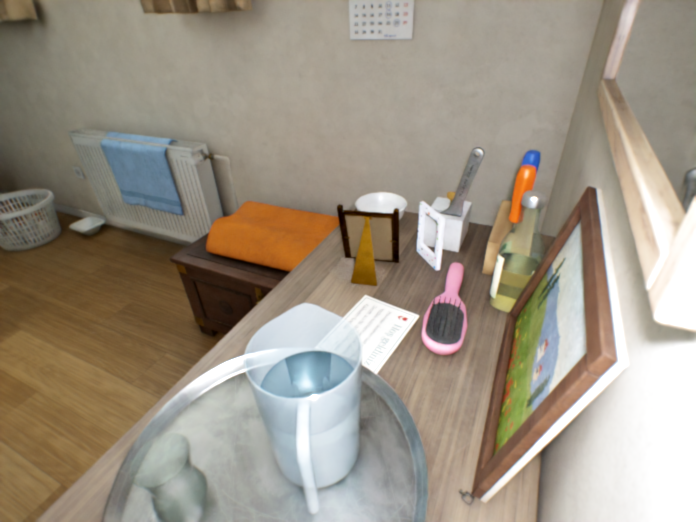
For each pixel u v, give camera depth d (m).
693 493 0.147
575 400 0.276
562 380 0.292
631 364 0.239
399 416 0.472
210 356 0.576
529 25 1.168
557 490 0.346
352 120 1.582
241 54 1.653
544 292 0.495
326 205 1.870
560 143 1.292
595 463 0.263
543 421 0.300
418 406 0.490
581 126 0.874
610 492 0.226
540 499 0.406
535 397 0.364
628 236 0.309
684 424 0.164
